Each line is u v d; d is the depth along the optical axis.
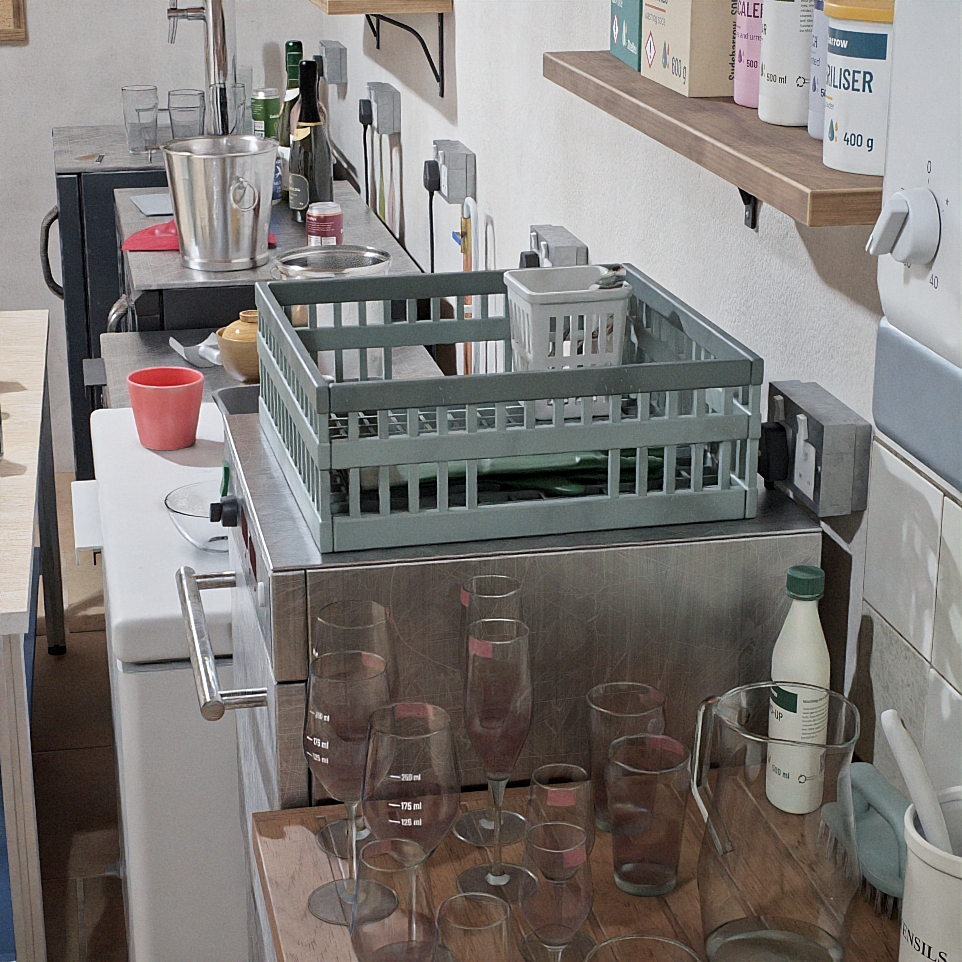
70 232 4.654
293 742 1.817
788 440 1.926
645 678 1.864
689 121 1.685
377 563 1.776
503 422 1.791
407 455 1.778
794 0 1.624
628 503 1.841
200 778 2.378
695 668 1.871
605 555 1.817
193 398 2.867
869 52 1.426
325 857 1.742
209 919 2.438
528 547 1.805
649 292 2.101
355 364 3.312
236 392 2.954
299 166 4.099
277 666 1.787
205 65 4.884
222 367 3.408
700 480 1.852
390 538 1.798
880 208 1.415
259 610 1.884
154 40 5.188
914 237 1.076
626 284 2.076
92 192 4.636
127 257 3.953
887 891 1.633
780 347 2.066
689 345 2.006
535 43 3.008
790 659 1.775
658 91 1.849
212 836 2.405
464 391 1.772
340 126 5.068
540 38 2.976
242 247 3.717
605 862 1.734
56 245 5.298
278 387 1.982
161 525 2.594
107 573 2.463
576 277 2.152
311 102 4.083
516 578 1.807
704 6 1.791
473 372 3.438
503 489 1.900
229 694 1.868
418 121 3.999
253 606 1.967
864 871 1.658
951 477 1.096
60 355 5.390
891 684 1.827
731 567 1.846
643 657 1.856
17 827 2.756
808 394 1.924
